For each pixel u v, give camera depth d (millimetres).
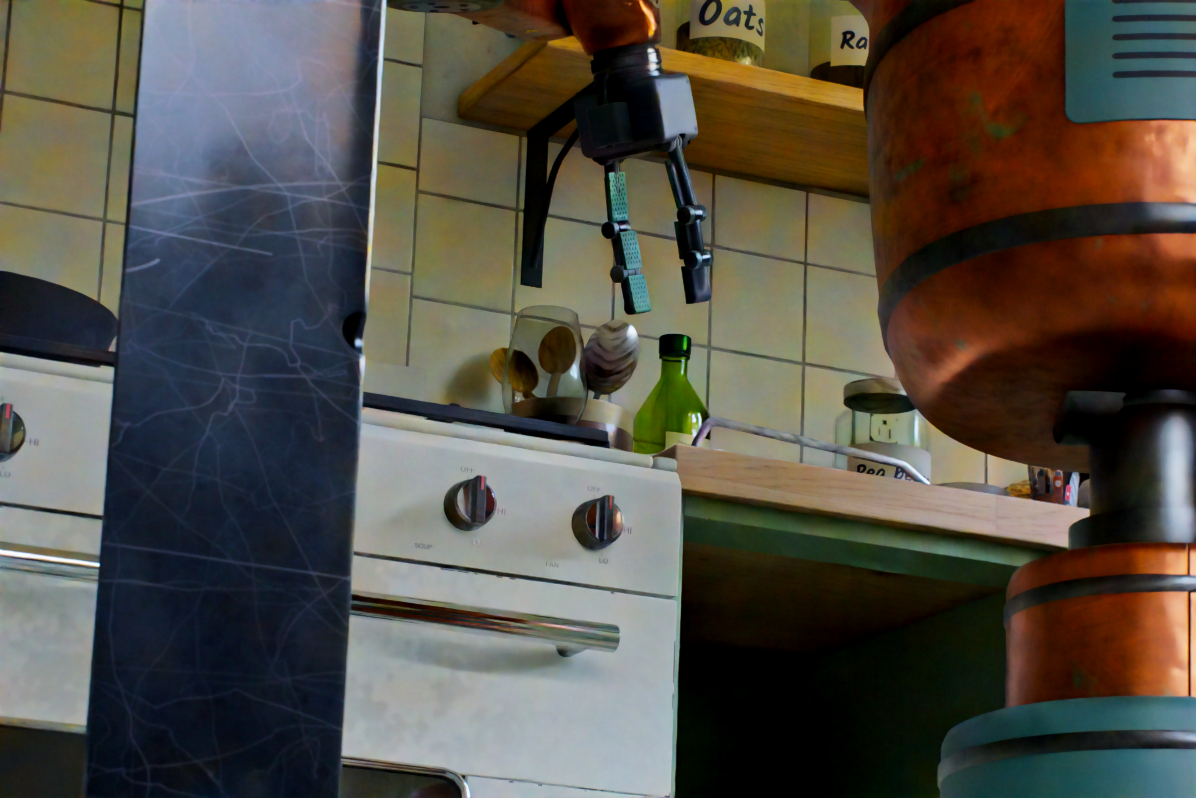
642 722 2792
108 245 3408
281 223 719
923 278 2339
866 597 3245
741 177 3734
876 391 3292
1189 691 2243
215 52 721
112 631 683
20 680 2587
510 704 2747
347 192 727
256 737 691
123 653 683
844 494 2952
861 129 3590
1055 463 2501
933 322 2338
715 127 3601
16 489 2624
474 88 3568
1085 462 2494
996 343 2308
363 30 738
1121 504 2346
